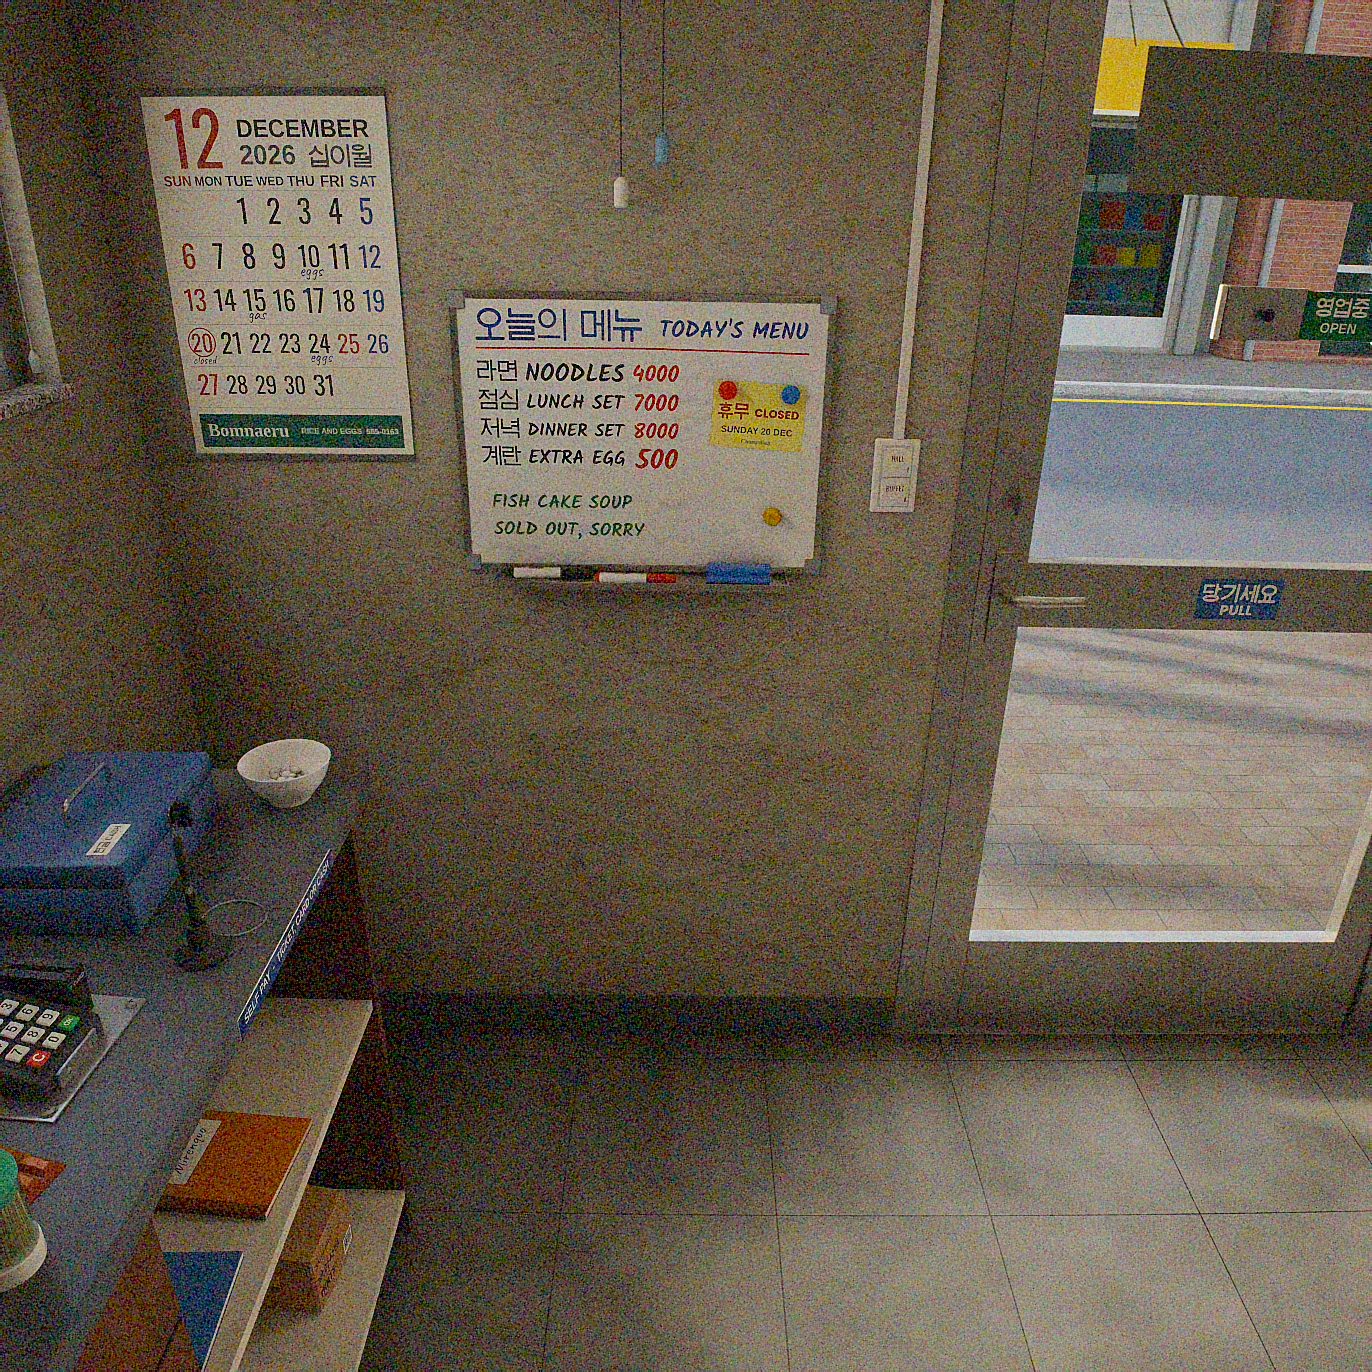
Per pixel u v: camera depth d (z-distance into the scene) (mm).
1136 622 2006
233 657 2021
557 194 1684
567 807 2161
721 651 2018
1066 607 1993
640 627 1997
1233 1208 1995
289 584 1960
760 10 1577
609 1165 2075
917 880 2233
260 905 1245
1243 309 1772
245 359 1786
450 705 2064
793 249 1720
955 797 2166
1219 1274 1868
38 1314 783
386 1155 1841
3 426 1458
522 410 1816
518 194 1684
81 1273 815
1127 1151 2118
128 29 1581
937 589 1966
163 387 1808
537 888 2245
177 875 1293
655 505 1886
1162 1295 1832
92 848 1181
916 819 2175
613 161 1664
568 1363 1713
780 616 1988
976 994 2382
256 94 1616
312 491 1886
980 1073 2309
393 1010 2372
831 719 2079
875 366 1798
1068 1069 2321
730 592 1968
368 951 1653
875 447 1848
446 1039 2376
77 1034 1014
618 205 1644
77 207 1622
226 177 1667
